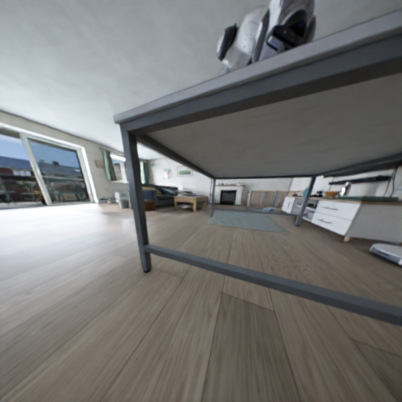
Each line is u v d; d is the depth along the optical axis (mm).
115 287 474
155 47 1042
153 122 321
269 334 326
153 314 373
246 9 816
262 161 770
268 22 310
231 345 301
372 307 252
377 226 856
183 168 4283
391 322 242
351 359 280
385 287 502
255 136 434
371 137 424
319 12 823
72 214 1857
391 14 145
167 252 463
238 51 525
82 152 3027
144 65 1193
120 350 287
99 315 367
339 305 271
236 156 676
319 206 1290
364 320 368
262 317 371
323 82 194
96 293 445
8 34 974
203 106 263
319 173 1151
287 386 239
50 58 1146
